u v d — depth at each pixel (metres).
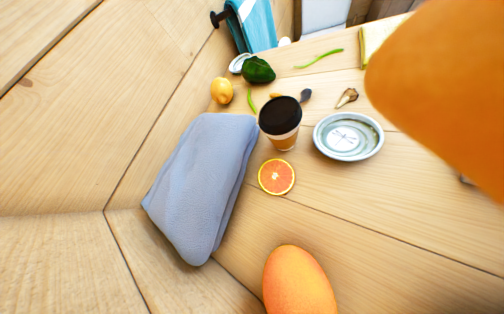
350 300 0.136
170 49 0.292
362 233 0.152
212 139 0.232
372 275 0.136
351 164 0.184
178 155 0.258
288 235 0.184
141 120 0.270
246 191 0.241
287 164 0.221
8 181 0.153
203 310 0.136
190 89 0.360
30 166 0.165
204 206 0.179
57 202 0.191
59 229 0.168
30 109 0.157
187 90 0.352
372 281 0.135
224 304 0.150
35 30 0.149
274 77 0.310
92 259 0.146
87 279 0.125
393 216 0.146
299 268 0.117
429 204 0.138
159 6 0.256
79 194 0.211
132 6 0.221
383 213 0.151
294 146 0.234
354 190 0.171
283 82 0.312
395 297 0.124
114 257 0.158
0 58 0.134
